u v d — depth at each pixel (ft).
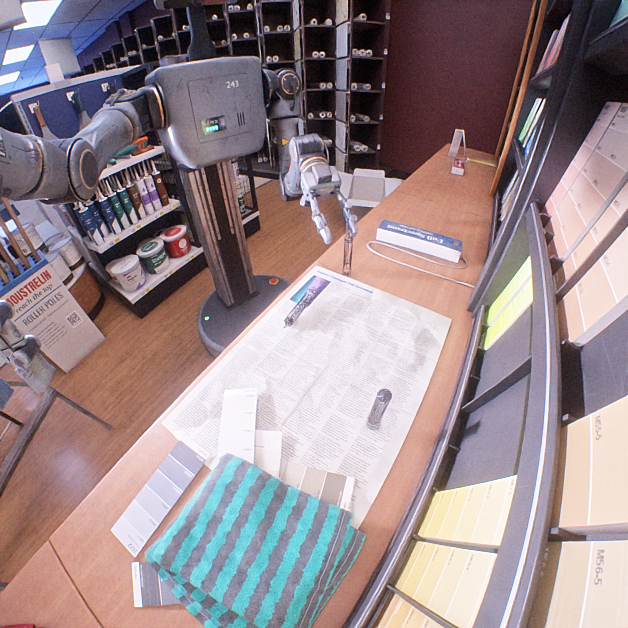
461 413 1.029
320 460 1.039
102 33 11.701
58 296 3.689
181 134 1.824
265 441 1.084
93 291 5.091
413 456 1.028
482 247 2.092
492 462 0.647
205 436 1.107
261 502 0.831
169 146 1.982
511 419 0.681
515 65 5.400
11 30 6.472
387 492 0.936
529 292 0.964
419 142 8.813
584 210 0.556
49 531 2.371
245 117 2.027
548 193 0.888
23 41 8.067
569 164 0.768
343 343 1.449
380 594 0.594
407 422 1.134
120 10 9.213
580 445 0.275
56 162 0.773
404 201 2.683
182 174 2.742
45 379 0.498
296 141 1.741
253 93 1.947
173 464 1.006
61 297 3.744
